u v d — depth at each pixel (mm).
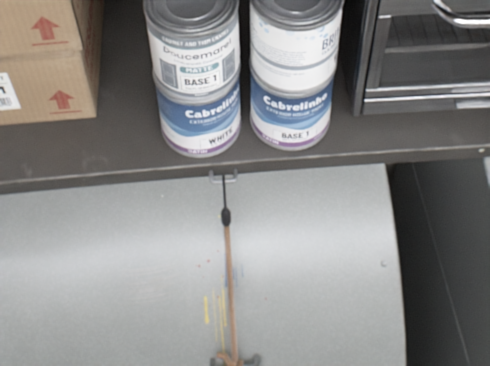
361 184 1126
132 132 1047
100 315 1074
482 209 1169
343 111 1070
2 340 1067
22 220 1094
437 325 1478
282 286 1088
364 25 920
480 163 1159
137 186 1117
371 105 1029
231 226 1099
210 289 1083
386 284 1096
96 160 1018
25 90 1008
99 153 1025
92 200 1108
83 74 995
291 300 1089
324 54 902
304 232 1101
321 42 881
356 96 1013
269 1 882
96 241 1088
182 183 1120
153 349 1082
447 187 1335
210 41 861
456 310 1348
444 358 1452
